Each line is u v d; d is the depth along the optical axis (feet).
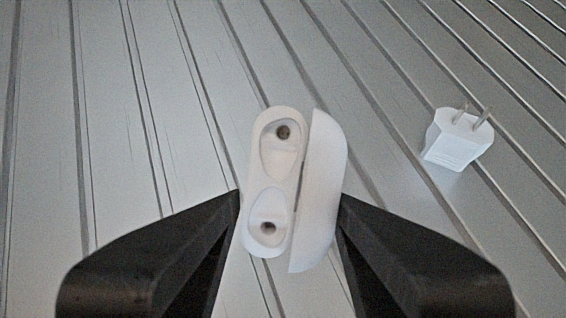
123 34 1.340
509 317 0.224
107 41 1.308
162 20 1.415
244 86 1.237
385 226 0.322
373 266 0.305
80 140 1.071
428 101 1.288
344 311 0.826
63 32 1.313
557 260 0.961
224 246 0.407
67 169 0.976
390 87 1.310
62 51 1.252
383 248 0.278
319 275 0.870
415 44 1.487
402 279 0.245
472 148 1.013
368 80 1.321
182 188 0.976
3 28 1.294
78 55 1.306
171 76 1.231
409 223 0.327
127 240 0.286
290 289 0.843
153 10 1.449
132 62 1.299
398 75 1.355
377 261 0.294
